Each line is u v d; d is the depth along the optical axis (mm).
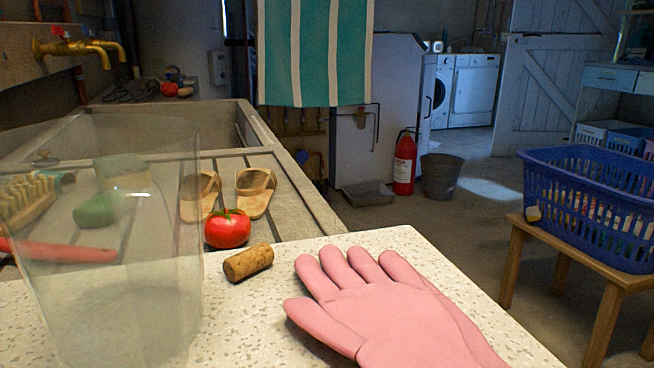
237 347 281
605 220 1354
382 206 2716
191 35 2308
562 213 1481
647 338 1447
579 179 1269
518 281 1917
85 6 1529
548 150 1598
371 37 1676
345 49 1684
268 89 1616
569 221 1369
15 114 902
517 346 284
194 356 273
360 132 2820
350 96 1741
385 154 2939
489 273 1978
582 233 1330
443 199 2809
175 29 2270
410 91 2825
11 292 338
